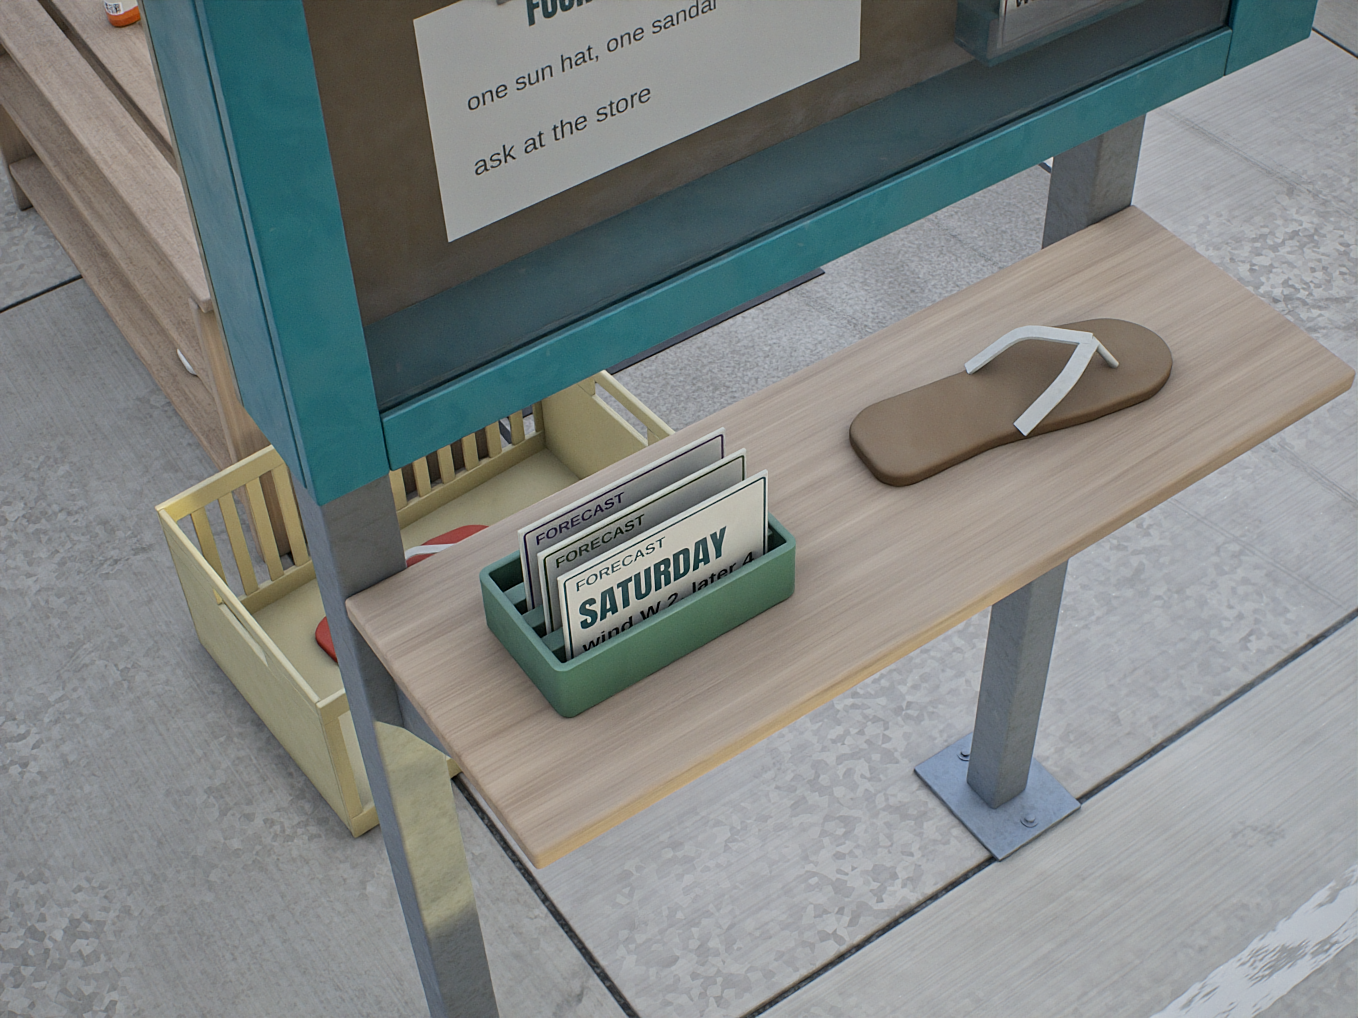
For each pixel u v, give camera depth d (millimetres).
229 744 2180
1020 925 2007
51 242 2809
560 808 1135
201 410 2427
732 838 2088
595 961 1993
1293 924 1998
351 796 2038
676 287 1092
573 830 1125
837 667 1205
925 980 1965
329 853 2079
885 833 2089
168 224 2127
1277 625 2279
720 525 1172
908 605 1239
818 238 1140
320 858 2075
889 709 2204
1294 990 1945
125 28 2406
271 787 2139
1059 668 2241
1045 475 1316
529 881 2061
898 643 1219
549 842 1120
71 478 2474
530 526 1139
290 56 842
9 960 1986
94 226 2402
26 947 1997
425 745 1402
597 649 1153
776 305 2683
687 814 2110
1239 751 2155
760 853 2074
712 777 2143
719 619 1208
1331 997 1938
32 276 2756
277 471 2193
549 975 1975
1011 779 2073
